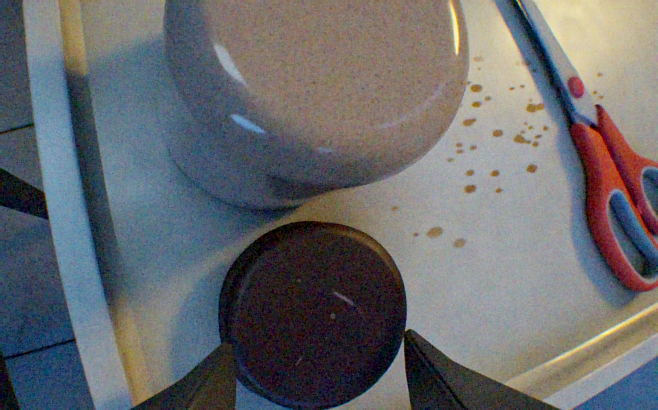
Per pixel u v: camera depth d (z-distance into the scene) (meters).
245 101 0.101
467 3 0.221
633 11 0.267
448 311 0.205
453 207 0.209
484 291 0.211
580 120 0.232
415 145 0.115
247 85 0.100
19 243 0.808
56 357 0.815
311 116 0.104
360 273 0.174
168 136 0.155
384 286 0.177
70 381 0.819
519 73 0.228
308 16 0.106
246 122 0.102
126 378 0.145
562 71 0.227
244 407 0.174
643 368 0.646
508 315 0.215
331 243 0.172
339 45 0.108
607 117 0.232
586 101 0.231
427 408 0.107
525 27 0.232
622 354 0.215
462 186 0.211
